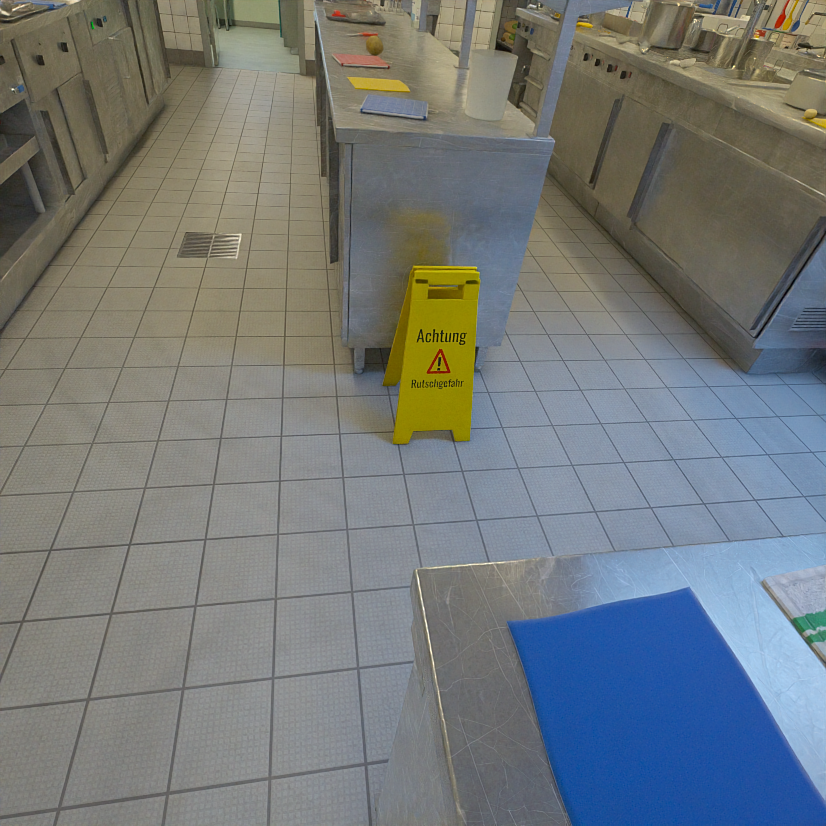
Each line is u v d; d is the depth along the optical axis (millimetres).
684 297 2727
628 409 2079
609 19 3842
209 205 3121
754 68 2770
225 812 1027
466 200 1628
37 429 1705
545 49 4046
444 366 1693
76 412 1778
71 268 2453
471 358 1695
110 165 3267
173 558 1416
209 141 3982
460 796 337
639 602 449
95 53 2919
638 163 2956
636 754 362
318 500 1606
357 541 1512
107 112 3072
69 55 2594
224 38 7286
